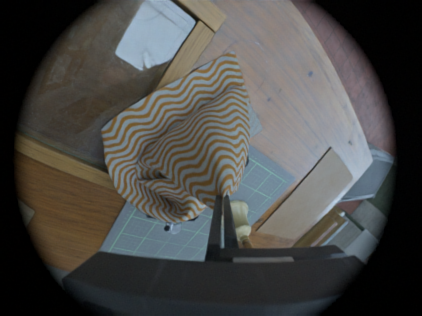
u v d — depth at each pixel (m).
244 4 0.182
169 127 0.224
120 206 0.278
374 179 1.296
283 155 0.328
